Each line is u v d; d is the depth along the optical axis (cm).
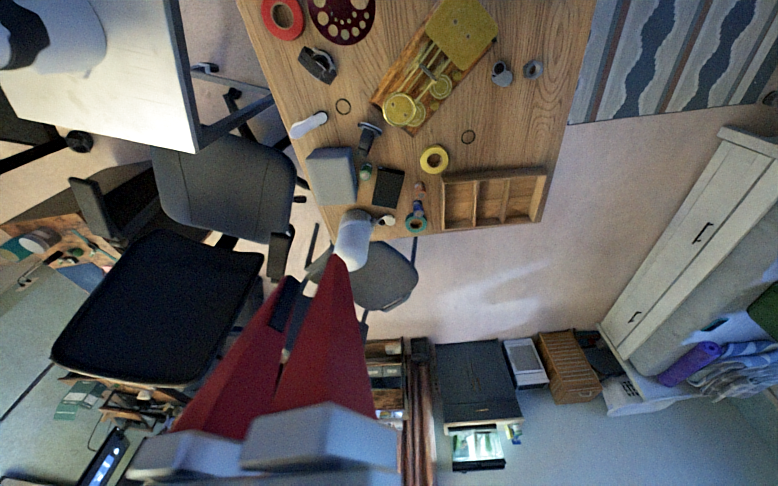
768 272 121.5
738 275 131.6
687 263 156.6
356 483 5.3
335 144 57.2
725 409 216.6
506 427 213.1
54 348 62.6
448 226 69.4
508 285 210.7
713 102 120.2
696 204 147.8
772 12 96.4
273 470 6.0
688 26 100.7
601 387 216.1
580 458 208.9
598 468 202.1
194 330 81.7
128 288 80.0
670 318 175.3
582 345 280.1
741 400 211.2
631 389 213.9
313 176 54.6
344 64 47.3
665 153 138.2
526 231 173.2
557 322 251.3
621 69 111.3
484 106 52.7
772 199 111.7
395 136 56.3
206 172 90.4
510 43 45.7
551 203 158.7
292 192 98.9
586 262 195.0
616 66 110.5
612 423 223.8
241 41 102.6
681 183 150.9
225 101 109.4
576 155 138.4
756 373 157.1
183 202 97.7
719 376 175.0
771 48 104.8
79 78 44.5
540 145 58.3
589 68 111.1
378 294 137.0
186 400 173.7
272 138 129.0
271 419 6.5
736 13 97.3
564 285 212.8
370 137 50.4
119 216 101.7
